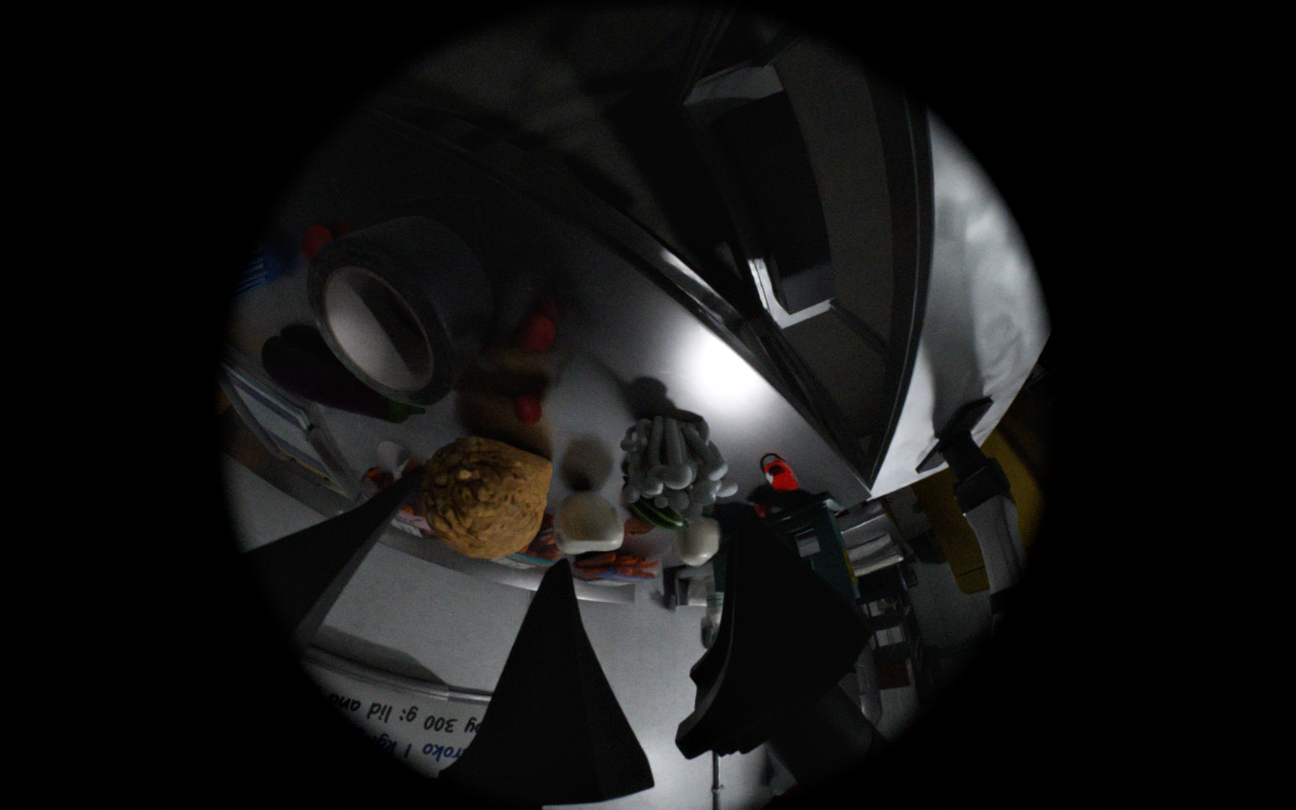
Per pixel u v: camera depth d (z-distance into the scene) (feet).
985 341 0.516
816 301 2.408
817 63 1.105
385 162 0.243
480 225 0.359
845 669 0.241
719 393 0.639
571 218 0.392
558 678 0.175
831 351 3.751
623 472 0.929
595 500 0.915
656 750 1.492
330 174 0.221
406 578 1.421
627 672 1.961
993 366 0.581
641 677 1.990
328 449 0.890
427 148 0.249
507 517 0.605
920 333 0.563
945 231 0.339
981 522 0.594
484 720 0.167
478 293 0.407
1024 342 0.464
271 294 0.355
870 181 1.880
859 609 6.226
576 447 0.824
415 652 1.146
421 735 0.772
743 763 1.651
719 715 0.245
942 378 0.666
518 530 0.633
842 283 2.908
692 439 0.650
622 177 2.265
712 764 1.546
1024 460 1.519
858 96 1.231
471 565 1.709
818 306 2.757
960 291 0.430
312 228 0.250
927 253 0.403
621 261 0.421
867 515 1.572
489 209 0.341
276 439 0.875
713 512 1.203
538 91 1.536
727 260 2.908
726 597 0.547
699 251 2.855
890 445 0.988
